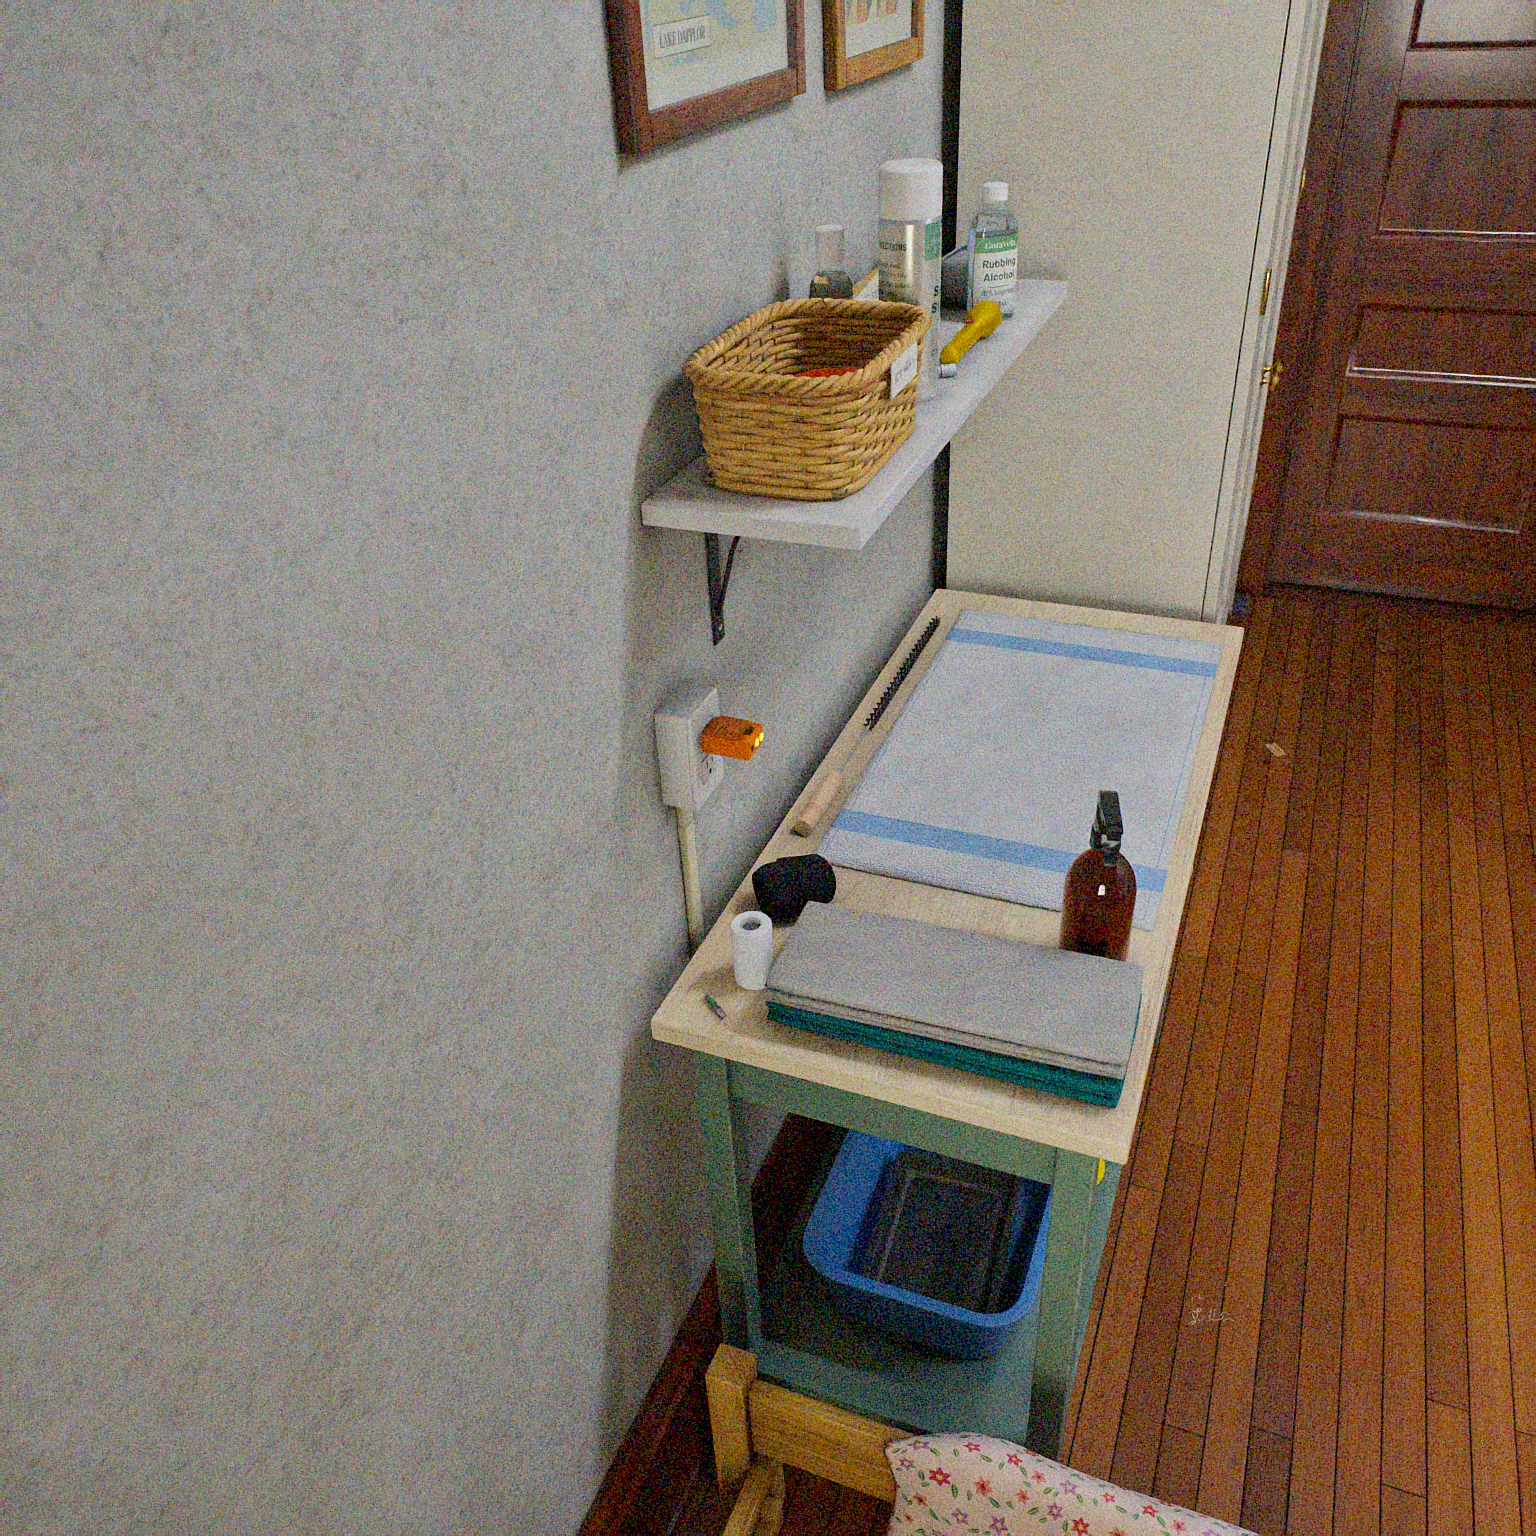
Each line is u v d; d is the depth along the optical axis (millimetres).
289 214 777
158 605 735
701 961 1478
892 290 1400
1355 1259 2096
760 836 1722
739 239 1358
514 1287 1280
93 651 699
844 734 1866
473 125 923
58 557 670
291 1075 911
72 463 668
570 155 1042
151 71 673
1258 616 3940
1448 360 3619
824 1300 1832
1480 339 3564
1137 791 1707
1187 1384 1934
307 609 848
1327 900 2833
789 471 1224
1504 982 2599
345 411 850
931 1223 1921
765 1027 1386
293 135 769
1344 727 3404
